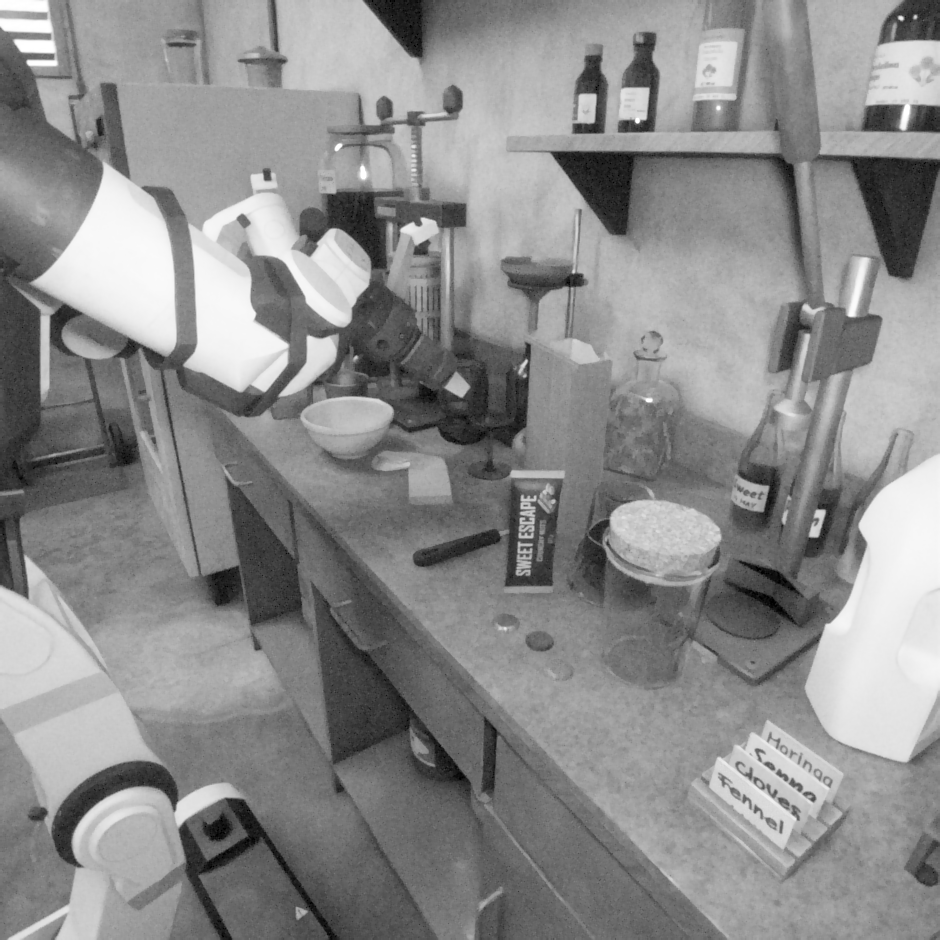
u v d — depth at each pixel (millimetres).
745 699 624
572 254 1133
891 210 671
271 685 1789
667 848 484
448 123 1454
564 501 883
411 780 1401
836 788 486
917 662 536
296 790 1485
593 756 564
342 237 751
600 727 594
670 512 622
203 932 1034
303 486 1027
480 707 657
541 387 881
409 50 1448
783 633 695
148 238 395
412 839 1274
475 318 1547
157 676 1808
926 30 574
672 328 1078
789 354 601
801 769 485
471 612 746
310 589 1233
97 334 814
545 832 650
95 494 2779
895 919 429
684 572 567
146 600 2123
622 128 886
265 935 1014
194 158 1582
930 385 770
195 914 1061
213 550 2002
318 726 1534
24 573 602
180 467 1855
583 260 1211
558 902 660
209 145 1589
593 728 592
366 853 1347
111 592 2158
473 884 1191
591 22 1060
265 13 2160
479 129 1369
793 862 450
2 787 1456
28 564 707
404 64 1543
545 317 1338
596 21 1051
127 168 1509
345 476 1061
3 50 321
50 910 1207
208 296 432
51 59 2537
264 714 1693
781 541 731
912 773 541
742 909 440
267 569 1833
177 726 1647
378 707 1449
